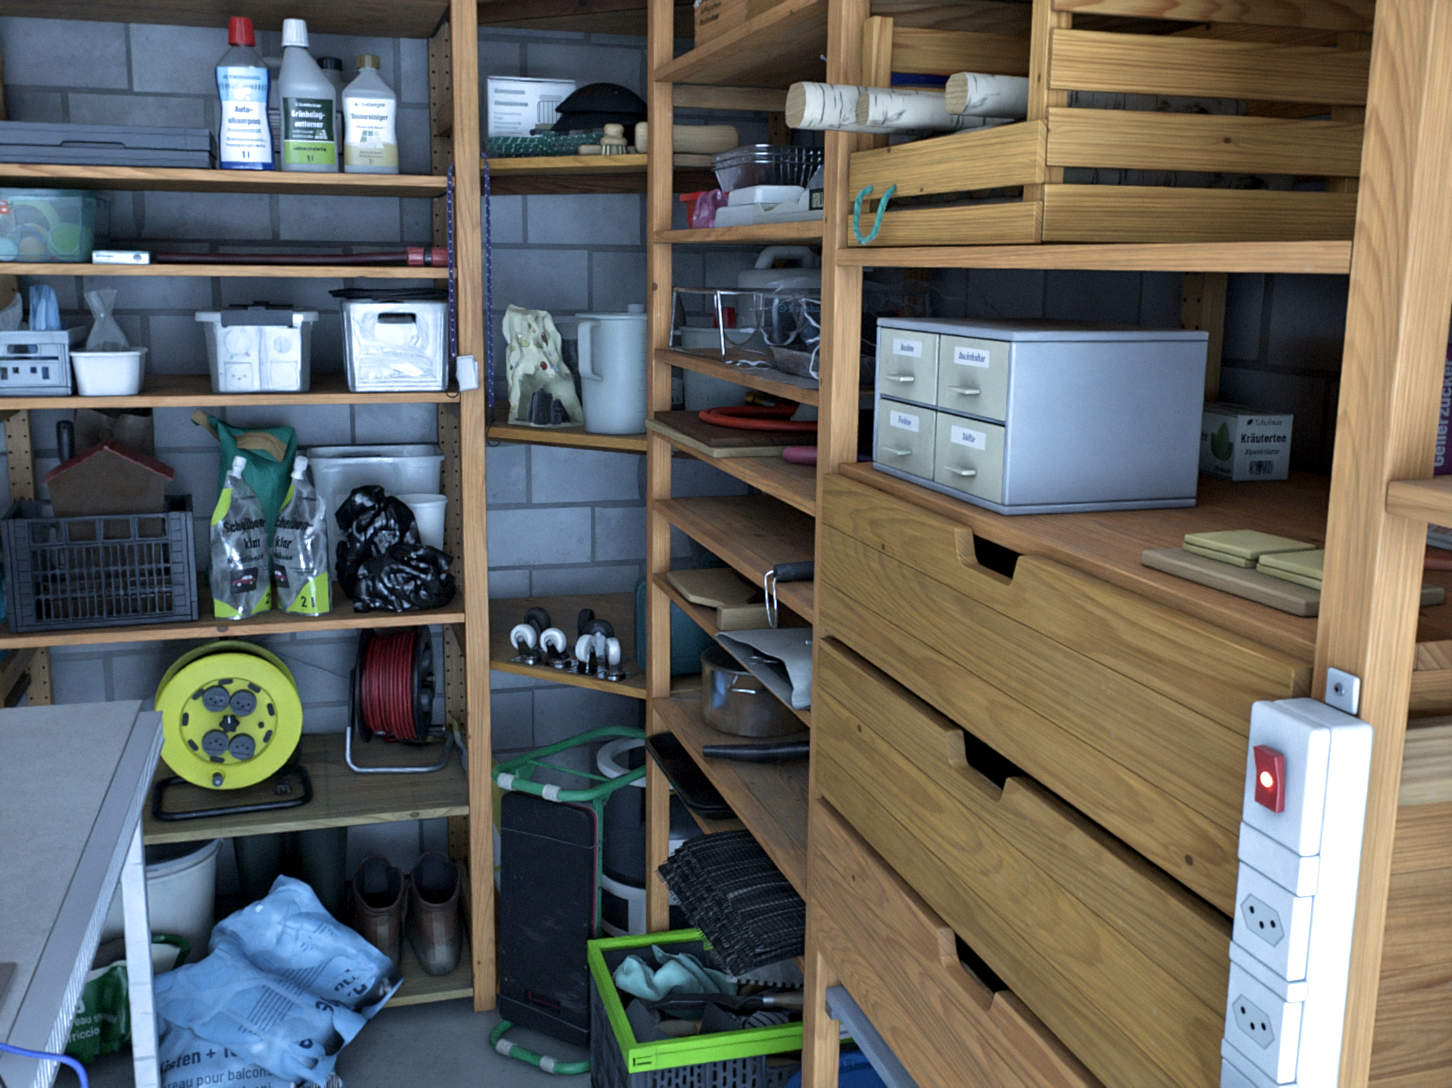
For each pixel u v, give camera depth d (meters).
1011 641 1.173
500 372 3.140
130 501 2.546
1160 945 0.981
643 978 2.413
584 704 3.338
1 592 2.875
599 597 3.226
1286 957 0.802
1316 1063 0.816
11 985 1.206
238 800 2.761
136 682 3.044
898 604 1.397
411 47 2.964
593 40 3.065
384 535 2.731
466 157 2.526
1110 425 1.281
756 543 2.058
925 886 1.362
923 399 1.417
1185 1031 0.956
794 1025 2.258
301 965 2.631
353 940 2.676
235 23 2.404
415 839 3.283
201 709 2.693
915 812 1.378
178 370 2.953
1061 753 1.101
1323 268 0.811
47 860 1.456
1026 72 1.549
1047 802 1.134
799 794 2.045
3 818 1.562
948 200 1.365
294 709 2.748
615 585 3.306
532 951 2.667
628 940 2.536
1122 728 1.016
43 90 2.789
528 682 3.290
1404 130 0.747
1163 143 1.177
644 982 2.411
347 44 2.928
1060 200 1.158
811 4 1.596
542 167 2.471
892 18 1.464
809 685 1.705
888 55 1.470
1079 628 1.067
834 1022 1.729
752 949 1.755
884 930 1.467
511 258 3.101
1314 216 1.233
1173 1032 0.970
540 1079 2.602
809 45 1.896
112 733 1.844
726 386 2.494
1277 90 1.199
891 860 1.441
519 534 3.219
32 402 2.402
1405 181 0.748
